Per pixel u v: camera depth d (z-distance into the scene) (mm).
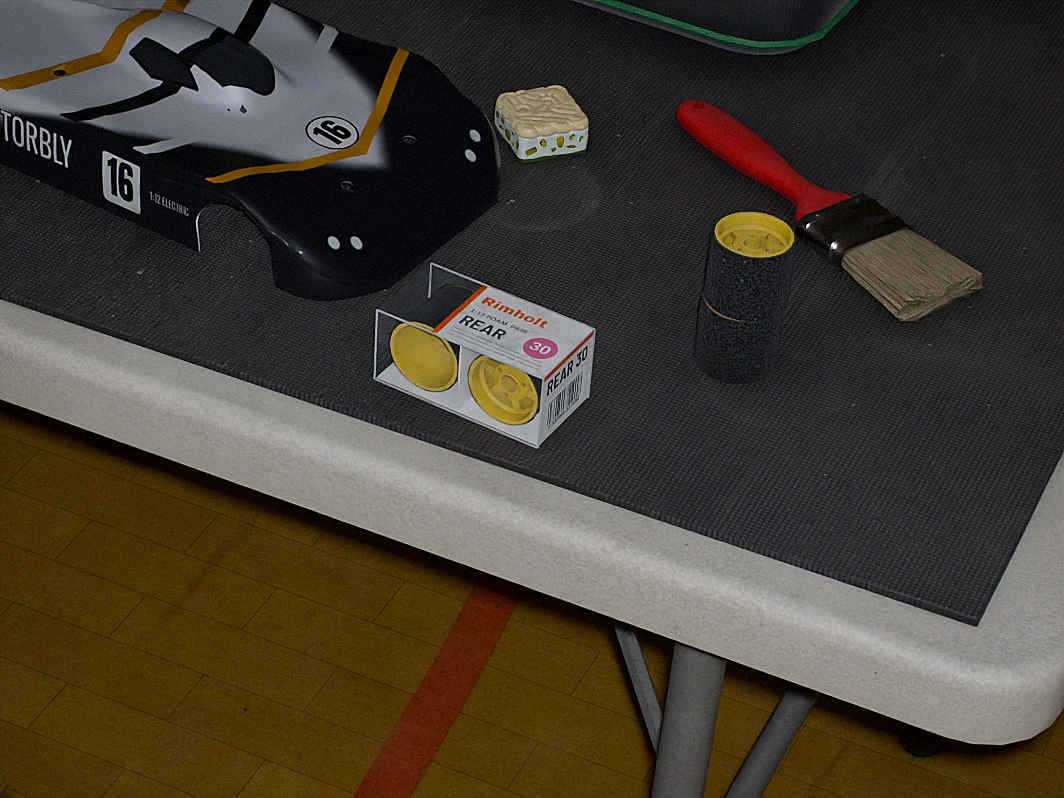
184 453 1387
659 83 1619
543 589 1333
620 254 1480
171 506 2441
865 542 1306
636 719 2268
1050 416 1391
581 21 1669
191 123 1471
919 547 1306
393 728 2243
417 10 1667
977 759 2256
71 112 1468
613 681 2301
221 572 2377
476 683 2289
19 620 2316
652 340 1421
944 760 2253
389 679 2287
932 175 1559
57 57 1509
